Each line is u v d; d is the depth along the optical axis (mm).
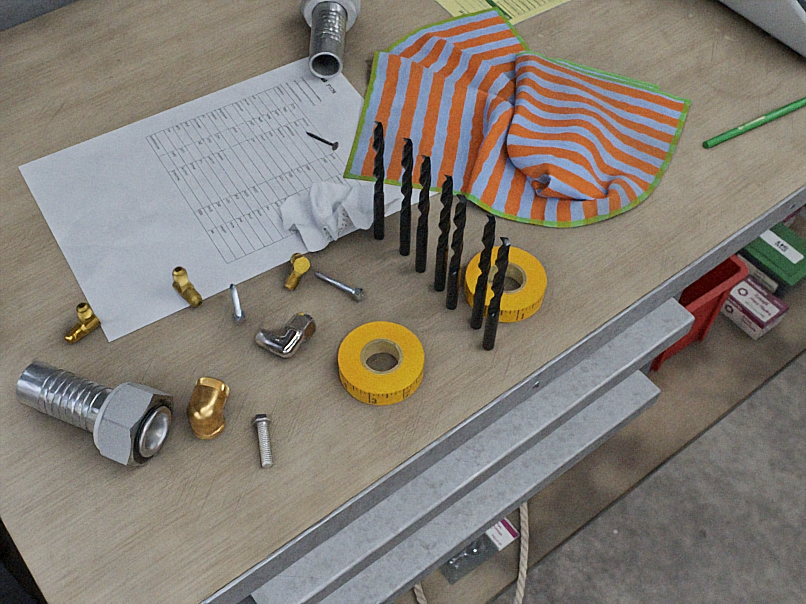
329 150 826
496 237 771
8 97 860
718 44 919
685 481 1628
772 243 1579
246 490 637
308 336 697
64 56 895
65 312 721
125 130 837
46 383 638
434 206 790
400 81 870
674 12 948
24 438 658
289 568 686
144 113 851
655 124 849
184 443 657
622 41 920
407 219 721
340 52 856
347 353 684
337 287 739
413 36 916
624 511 1594
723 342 1558
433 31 920
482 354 704
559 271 752
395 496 720
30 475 642
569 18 939
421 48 904
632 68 897
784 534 1574
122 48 903
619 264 757
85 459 649
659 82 886
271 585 679
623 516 1589
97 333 710
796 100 874
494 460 740
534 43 916
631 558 1546
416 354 684
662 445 1445
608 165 815
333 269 749
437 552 824
